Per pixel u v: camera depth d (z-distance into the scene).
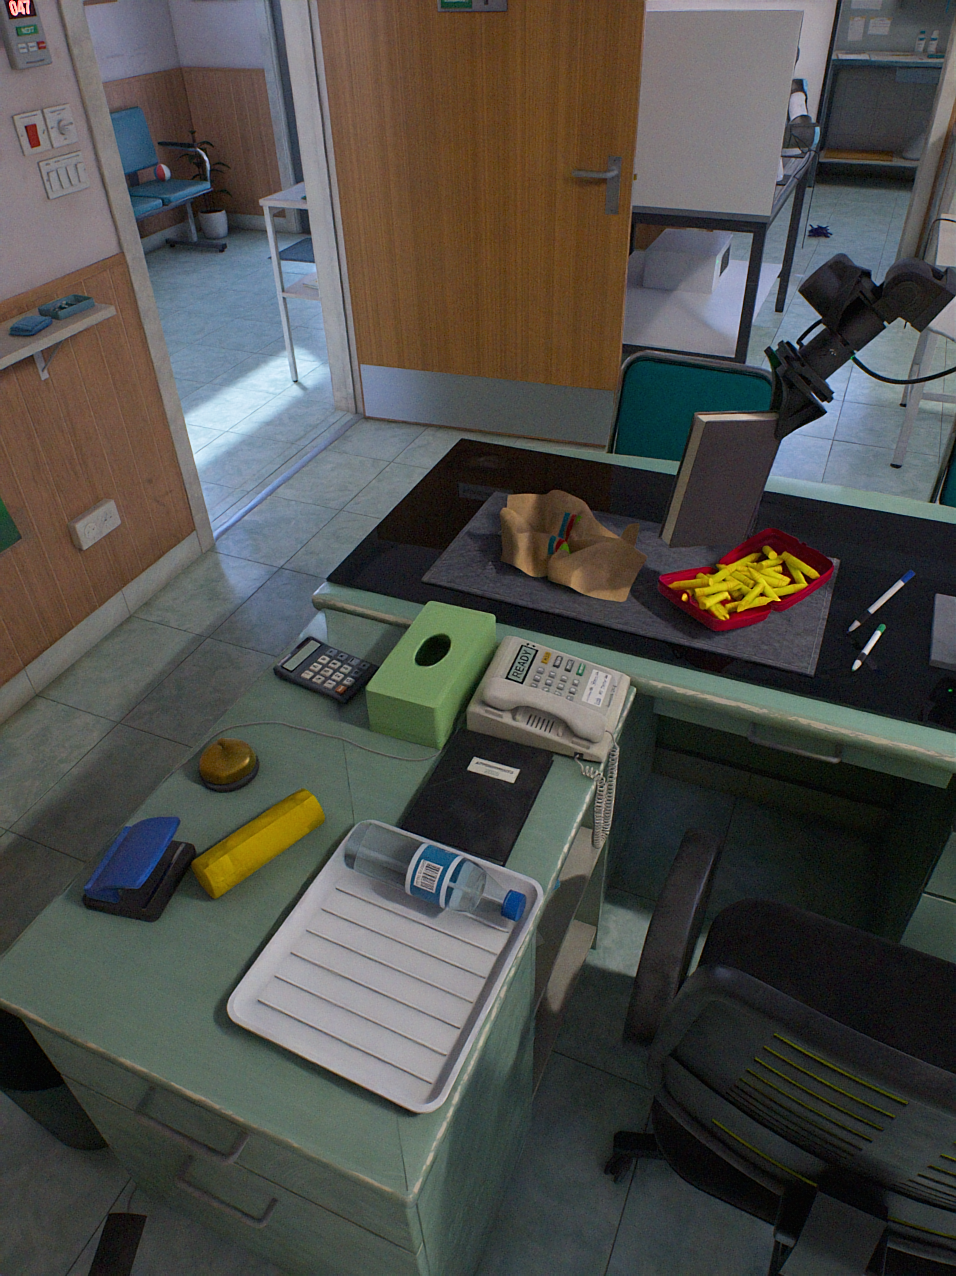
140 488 2.735
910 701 1.342
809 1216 0.989
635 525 1.627
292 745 1.334
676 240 4.440
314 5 3.002
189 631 2.750
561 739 1.284
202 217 6.140
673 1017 0.910
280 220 6.265
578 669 1.389
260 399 4.084
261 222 6.335
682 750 2.156
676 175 3.407
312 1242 1.179
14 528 2.281
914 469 3.412
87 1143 1.552
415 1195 0.862
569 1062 1.682
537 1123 1.598
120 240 2.440
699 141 3.307
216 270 5.655
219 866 1.100
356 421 3.870
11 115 2.068
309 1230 1.147
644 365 2.243
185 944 1.077
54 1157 1.573
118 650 2.687
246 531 3.195
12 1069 1.540
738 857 2.037
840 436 3.640
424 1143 0.893
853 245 5.703
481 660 1.408
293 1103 0.927
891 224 6.065
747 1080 0.899
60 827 2.160
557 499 1.664
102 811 2.196
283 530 3.193
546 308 3.333
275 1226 1.210
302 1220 1.130
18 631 2.429
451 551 1.688
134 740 2.386
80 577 2.593
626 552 1.571
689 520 1.380
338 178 3.284
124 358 2.554
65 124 2.185
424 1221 1.006
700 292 4.343
